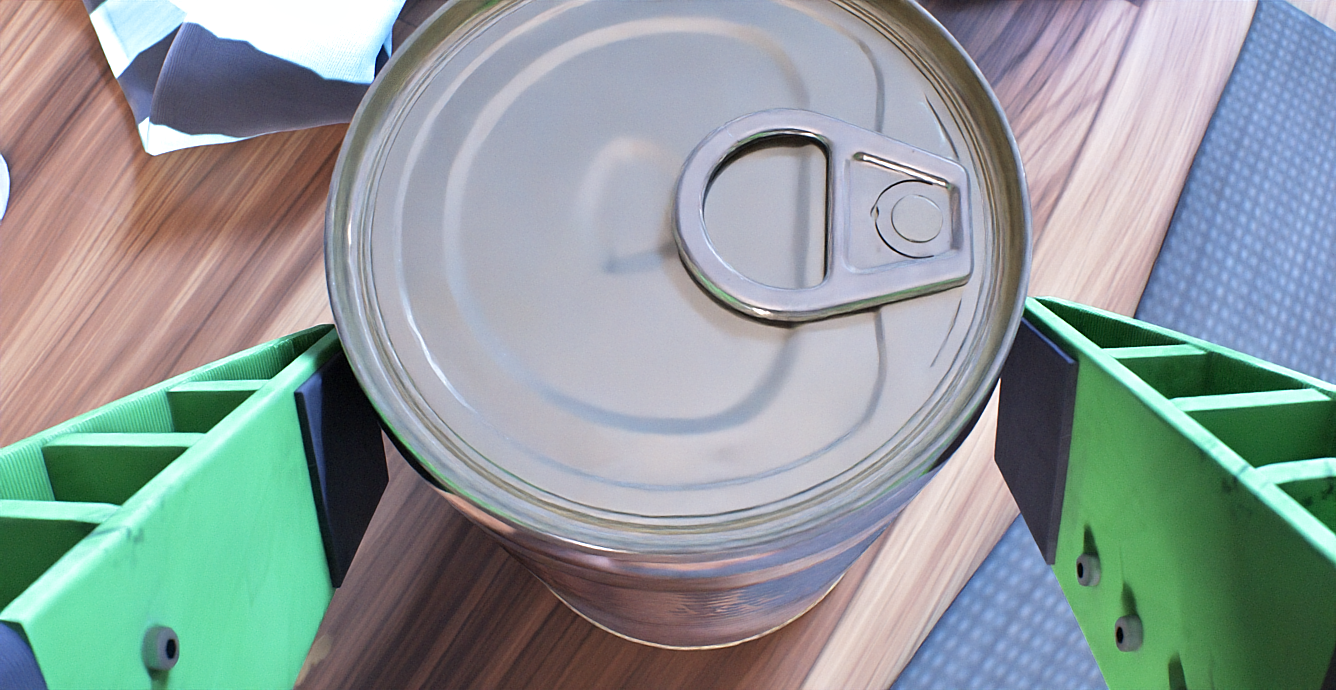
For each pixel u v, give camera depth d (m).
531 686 0.190
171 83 0.216
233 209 0.233
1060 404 0.094
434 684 0.191
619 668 0.190
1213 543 0.064
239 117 0.221
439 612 0.196
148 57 0.247
